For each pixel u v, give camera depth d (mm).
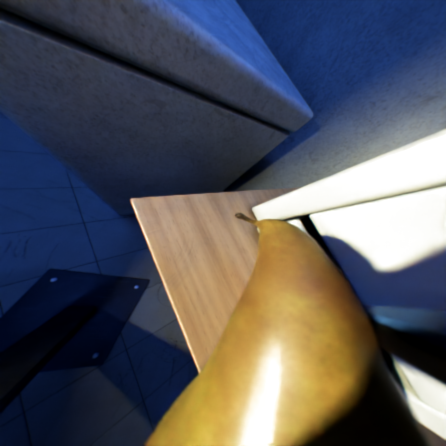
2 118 649
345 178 106
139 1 114
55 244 583
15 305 472
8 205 557
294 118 311
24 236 548
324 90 360
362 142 336
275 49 419
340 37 310
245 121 280
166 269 125
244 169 530
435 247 82
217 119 256
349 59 310
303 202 139
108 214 720
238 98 225
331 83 346
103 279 608
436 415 108
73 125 198
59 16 111
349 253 120
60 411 448
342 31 305
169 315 690
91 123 202
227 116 255
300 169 475
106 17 117
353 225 111
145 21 124
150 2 116
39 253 551
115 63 150
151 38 135
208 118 248
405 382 128
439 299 88
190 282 131
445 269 82
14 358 289
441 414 107
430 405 109
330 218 123
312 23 338
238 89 210
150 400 554
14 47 120
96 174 322
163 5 121
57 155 242
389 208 92
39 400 437
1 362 276
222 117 255
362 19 280
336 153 383
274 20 397
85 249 624
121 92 173
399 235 93
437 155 72
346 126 349
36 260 540
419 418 118
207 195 183
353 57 305
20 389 279
